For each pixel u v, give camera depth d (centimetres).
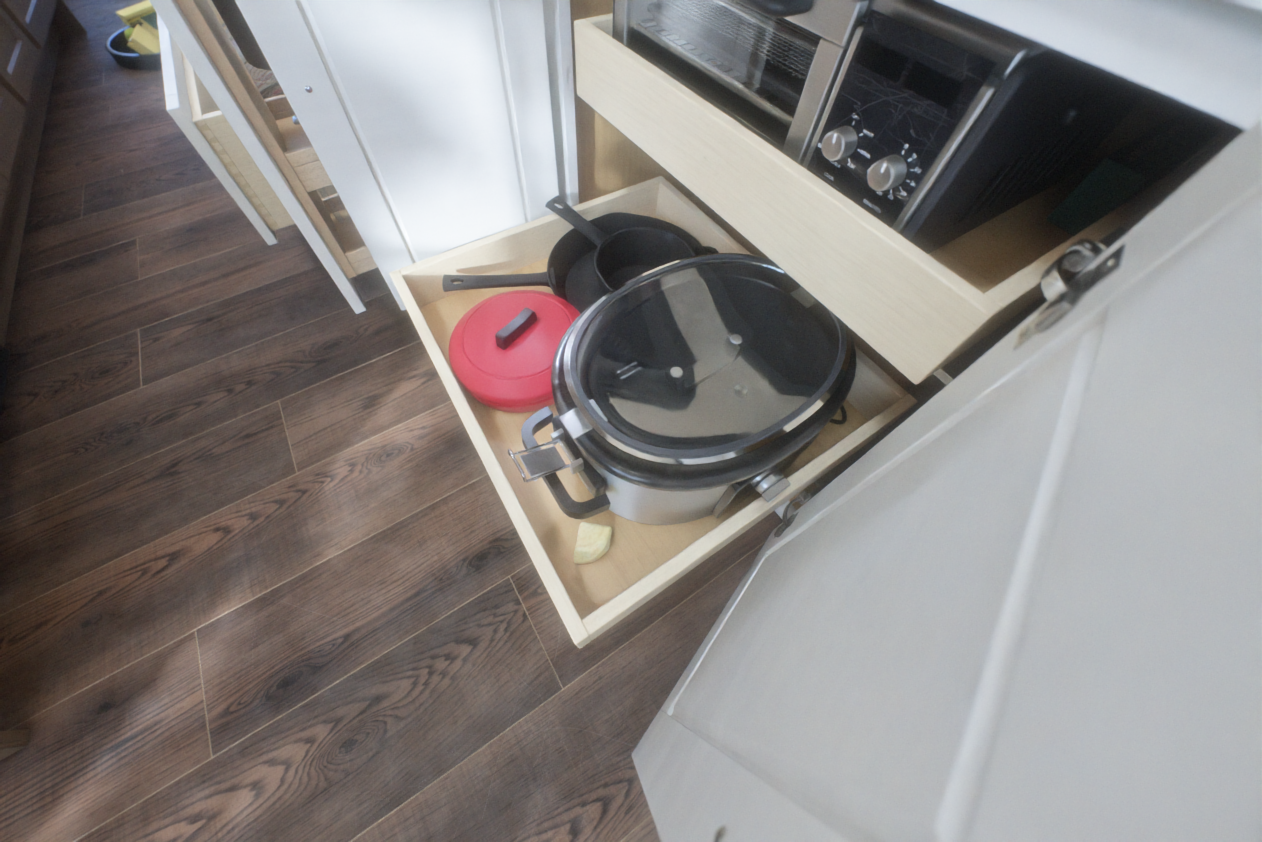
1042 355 21.2
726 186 46.7
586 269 80.3
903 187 34.7
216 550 71.7
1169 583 8.7
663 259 78.5
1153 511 10.0
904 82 31.3
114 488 76.6
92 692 60.6
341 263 76.7
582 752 59.6
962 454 22.1
